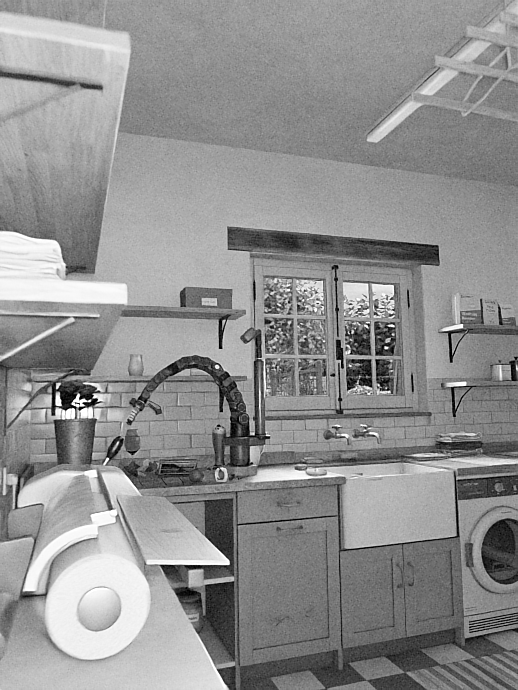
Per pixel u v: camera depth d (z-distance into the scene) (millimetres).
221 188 3286
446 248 3757
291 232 3389
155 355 3051
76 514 959
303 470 2849
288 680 2461
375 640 2598
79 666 1055
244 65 2528
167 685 979
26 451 2562
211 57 2464
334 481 2590
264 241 3324
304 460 3136
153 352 3049
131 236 3083
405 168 3686
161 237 3136
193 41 2351
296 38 2343
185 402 3070
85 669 1042
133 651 1119
